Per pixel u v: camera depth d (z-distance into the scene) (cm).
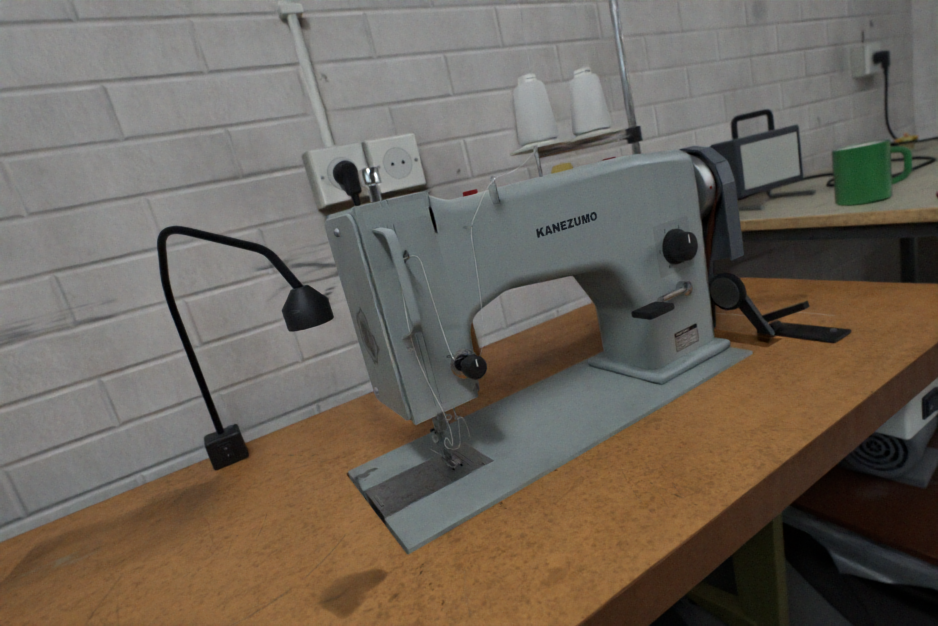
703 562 37.0
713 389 56.2
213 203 74.8
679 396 56.7
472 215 46.5
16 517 67.0
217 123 74.1
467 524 43.4
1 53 62.2
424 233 44.3
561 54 103.1
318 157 77.2
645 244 57.9
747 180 104.9
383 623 35.0
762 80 136.5
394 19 85.5
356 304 48.0
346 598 38.1
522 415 60.3
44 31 63.9
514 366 77.7
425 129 90.1
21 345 65.6
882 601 106.9
